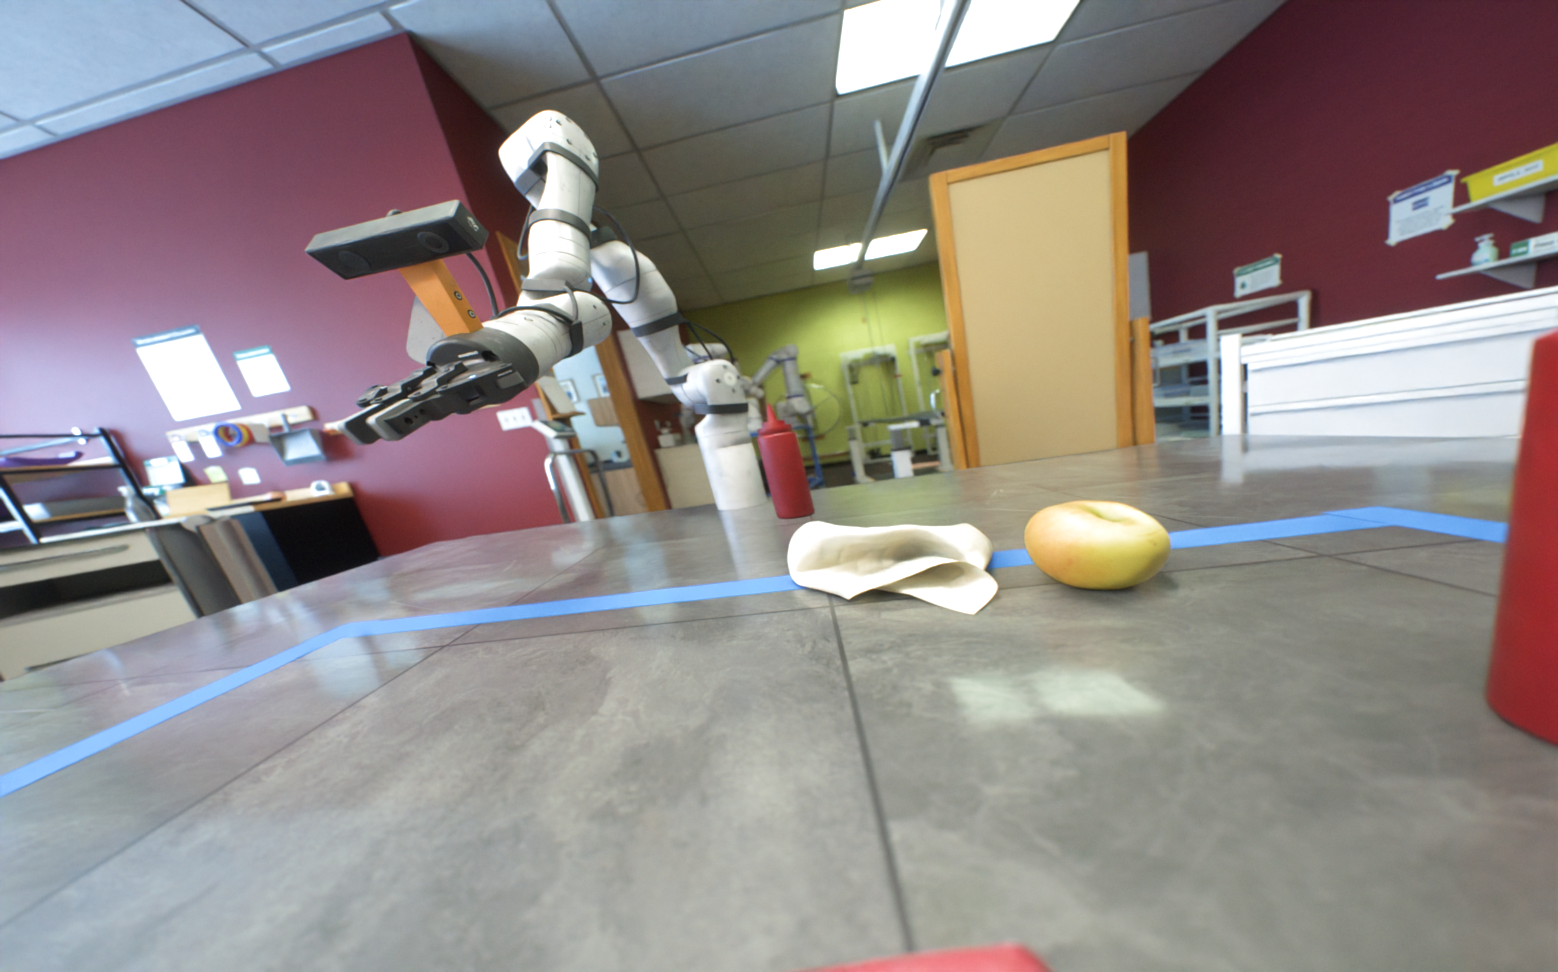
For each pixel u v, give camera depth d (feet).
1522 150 6.146
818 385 21.869
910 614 0.941
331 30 6.126
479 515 8.139
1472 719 0.486
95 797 0.737
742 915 0.402
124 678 1.310
